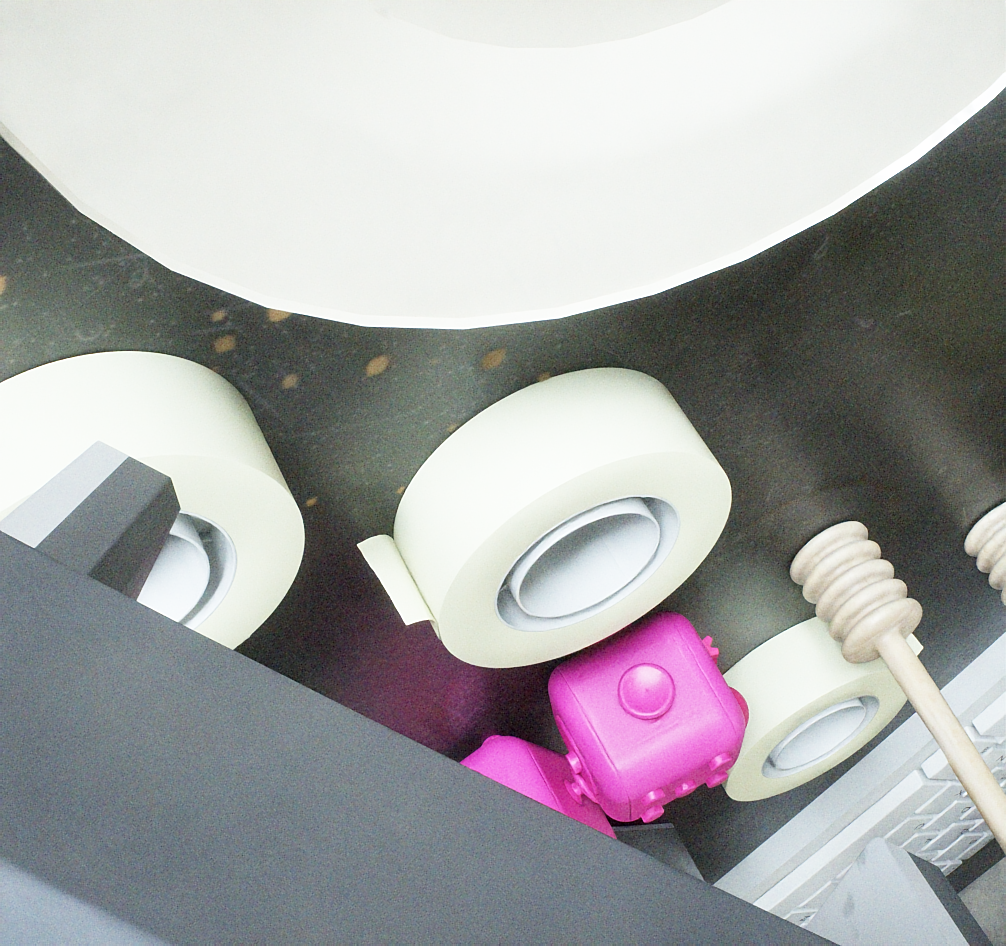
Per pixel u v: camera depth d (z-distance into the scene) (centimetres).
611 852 6.9
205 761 5.9
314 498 24.1
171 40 14.6
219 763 5.9
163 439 18.9
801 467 30.0
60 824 5.0
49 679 5.8
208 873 5.2
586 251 19.6
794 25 18.7
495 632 25.8
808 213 20.7
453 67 17.3
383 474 24.3
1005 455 33.8
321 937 5.2
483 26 17.3
